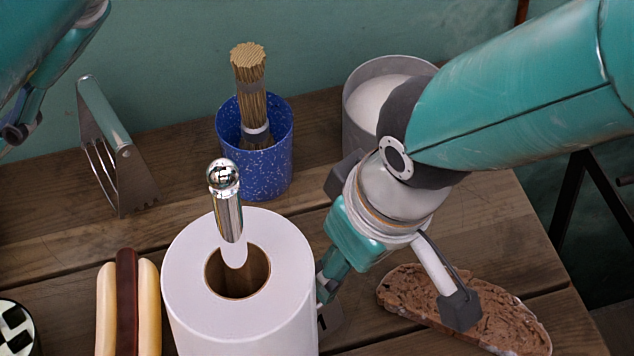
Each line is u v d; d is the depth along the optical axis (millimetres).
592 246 1611
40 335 900
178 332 645
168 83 1037
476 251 953
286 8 1007
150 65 1009
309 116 1076
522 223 974
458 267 941
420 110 531
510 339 874
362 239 654
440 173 559
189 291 643
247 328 623
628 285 1767
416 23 1083
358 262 675
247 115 928
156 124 1078
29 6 321
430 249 660
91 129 997
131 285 885
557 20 431
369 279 933
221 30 1003
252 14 999
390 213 612
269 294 640
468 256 949
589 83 408
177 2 958
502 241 960
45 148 1053
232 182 568
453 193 1001
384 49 1099
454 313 645
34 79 506
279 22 1019
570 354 877
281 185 987
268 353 639
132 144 887
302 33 1041
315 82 1105
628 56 378
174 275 652
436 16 1085
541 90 436
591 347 881
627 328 1544
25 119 551
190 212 991
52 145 1053
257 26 1014
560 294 918
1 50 309
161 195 960
